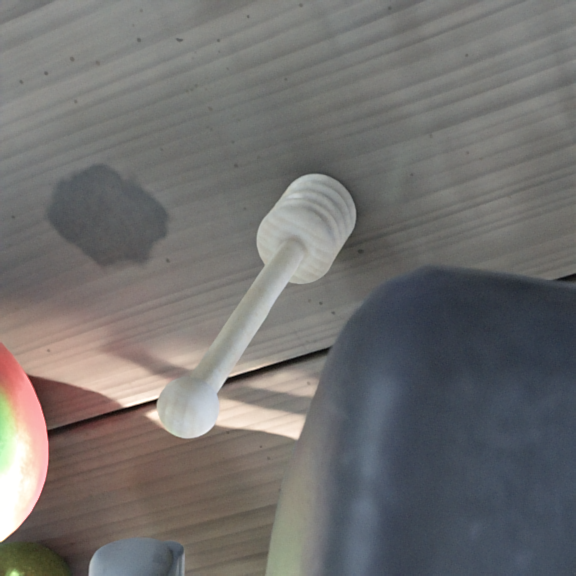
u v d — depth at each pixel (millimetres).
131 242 350
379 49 302
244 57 311
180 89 320
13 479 335
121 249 352
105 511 412
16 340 379
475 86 302
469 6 292
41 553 413
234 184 332
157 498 403
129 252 352
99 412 388
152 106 325
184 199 338
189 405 241
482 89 302
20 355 382
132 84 322
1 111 336
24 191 348
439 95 305
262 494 392
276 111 317
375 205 326
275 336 356
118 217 346
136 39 315
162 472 396
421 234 328
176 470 394
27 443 342
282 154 324
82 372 380
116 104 327
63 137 336
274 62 310
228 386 372
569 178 310
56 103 330
